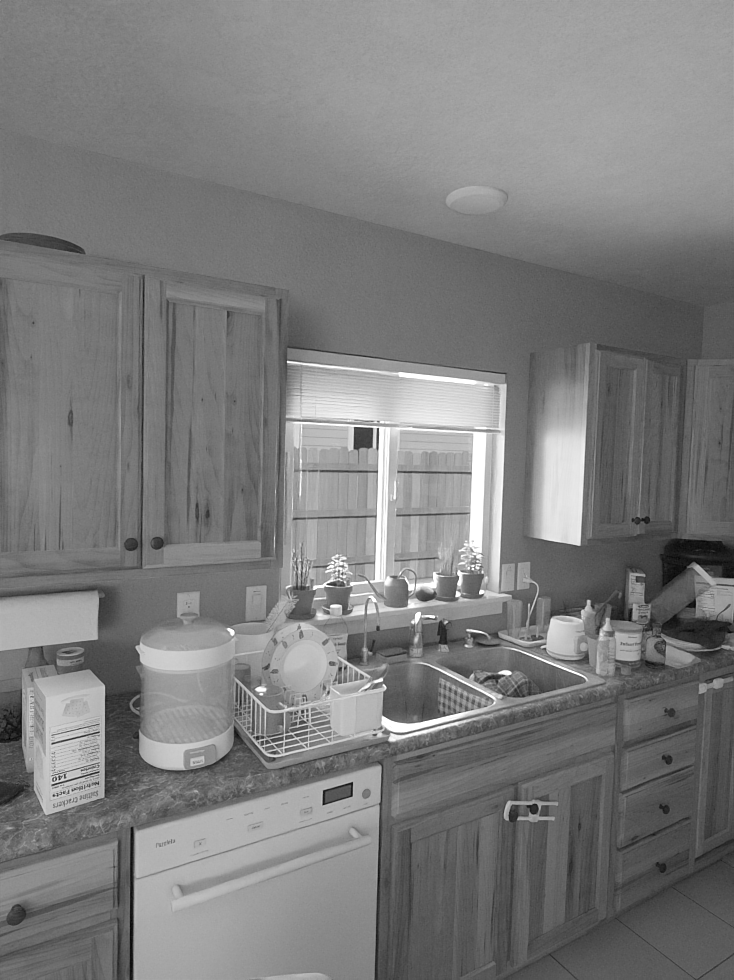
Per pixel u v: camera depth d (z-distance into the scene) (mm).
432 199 1936
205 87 1374
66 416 1404
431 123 1496
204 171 1786
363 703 1523
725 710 2369
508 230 2180
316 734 1521
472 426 2442
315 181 1831
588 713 1924
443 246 2299
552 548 2695
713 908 2269
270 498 1661
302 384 2065
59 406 1396
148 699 1768
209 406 1570
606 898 2019
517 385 2531
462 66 1276
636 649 2157
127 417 1464
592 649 2149
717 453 2578
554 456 2443
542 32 1168
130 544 1456
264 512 1655
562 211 2001
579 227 2134
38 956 1155
